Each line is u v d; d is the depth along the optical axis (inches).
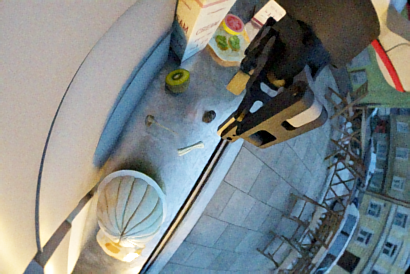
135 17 3.18
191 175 12.20
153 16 4.09
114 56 3.62
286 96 2.28
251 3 12.95
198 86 11.81
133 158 10.61
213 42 11.68
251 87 3.56
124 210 6.50
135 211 6.73
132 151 10.55
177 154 11.70
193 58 11.47
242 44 12.68
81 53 2.04
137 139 10.62
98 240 9.33
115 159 10.13
